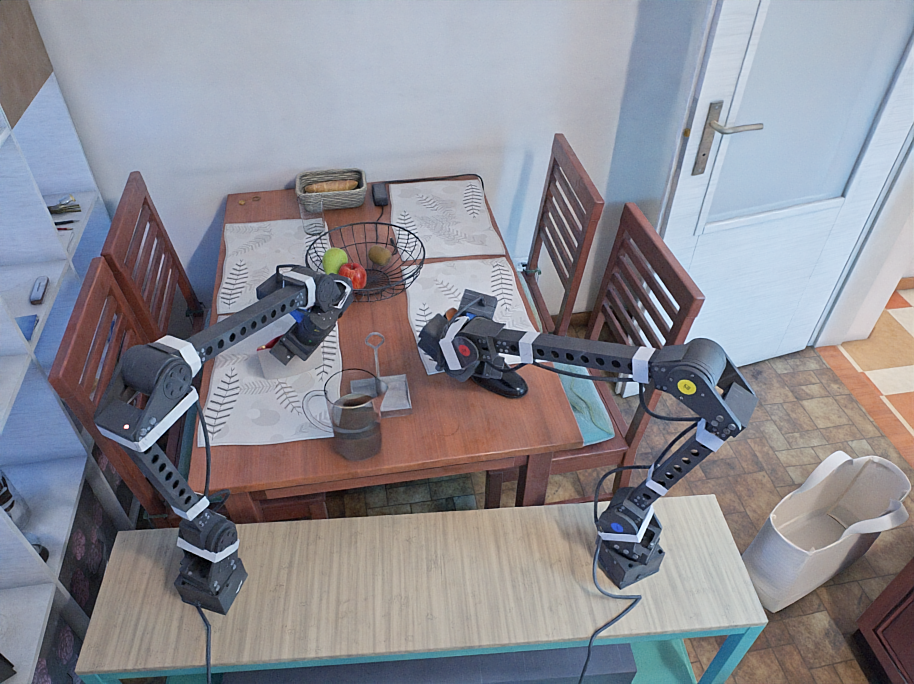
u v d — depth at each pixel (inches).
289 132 81.26
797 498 74.53
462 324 49.20
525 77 81.45
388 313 66.76
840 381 101.08
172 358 38.04
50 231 67.81
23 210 65.83
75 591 65.30
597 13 77.66
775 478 88.10
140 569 53.34
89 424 53.29
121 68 73.21
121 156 79.79
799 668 70.26
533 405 57.86
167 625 50.03
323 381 59.73
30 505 65.33
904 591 62.32
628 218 66.83
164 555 54.26
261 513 60.01
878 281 99.46
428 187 84.49
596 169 91.75
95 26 70.00
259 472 52.66
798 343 104.19
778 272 90.85
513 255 99.31
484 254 74.02
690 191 75.88
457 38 77.04
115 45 71.56
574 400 72.04
